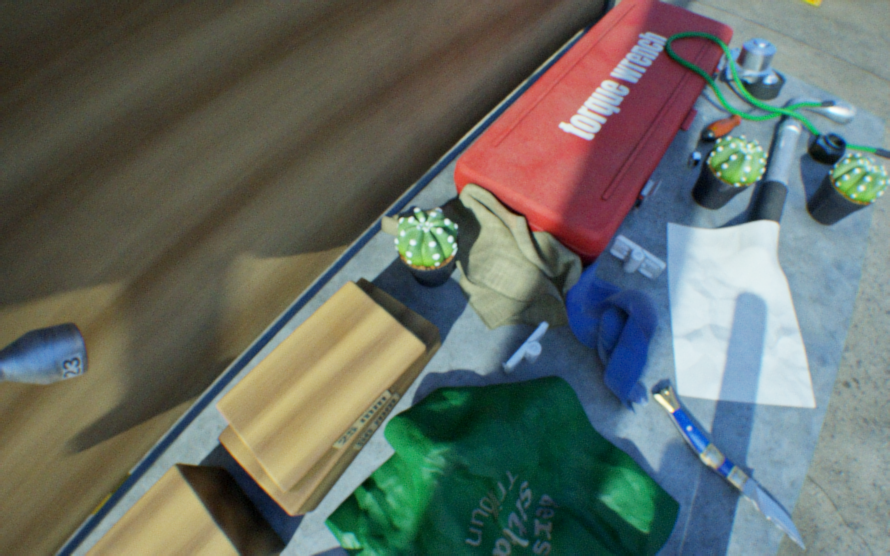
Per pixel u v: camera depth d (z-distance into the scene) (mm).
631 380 318
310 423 297
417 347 322
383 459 351
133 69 192
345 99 332
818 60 1906
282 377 315
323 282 477
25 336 180
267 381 314
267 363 321
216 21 214
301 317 423
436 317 416
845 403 1070
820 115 544
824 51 1950
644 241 447
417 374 375
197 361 354
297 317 423
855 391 1084
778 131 509
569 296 382
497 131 456
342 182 389
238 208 304
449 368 389
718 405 356
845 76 1837
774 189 437
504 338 401
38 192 184
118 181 218
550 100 480
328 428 294
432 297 427
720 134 500
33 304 208
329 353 323
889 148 1573
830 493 957
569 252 400
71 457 282
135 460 348
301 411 301
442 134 490
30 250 194
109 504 362
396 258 453
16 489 249
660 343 389
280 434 293
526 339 399
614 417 358
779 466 325
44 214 191
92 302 241
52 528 295
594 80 497
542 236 421
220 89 240
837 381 1104
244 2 220
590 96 481
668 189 483
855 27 2090
